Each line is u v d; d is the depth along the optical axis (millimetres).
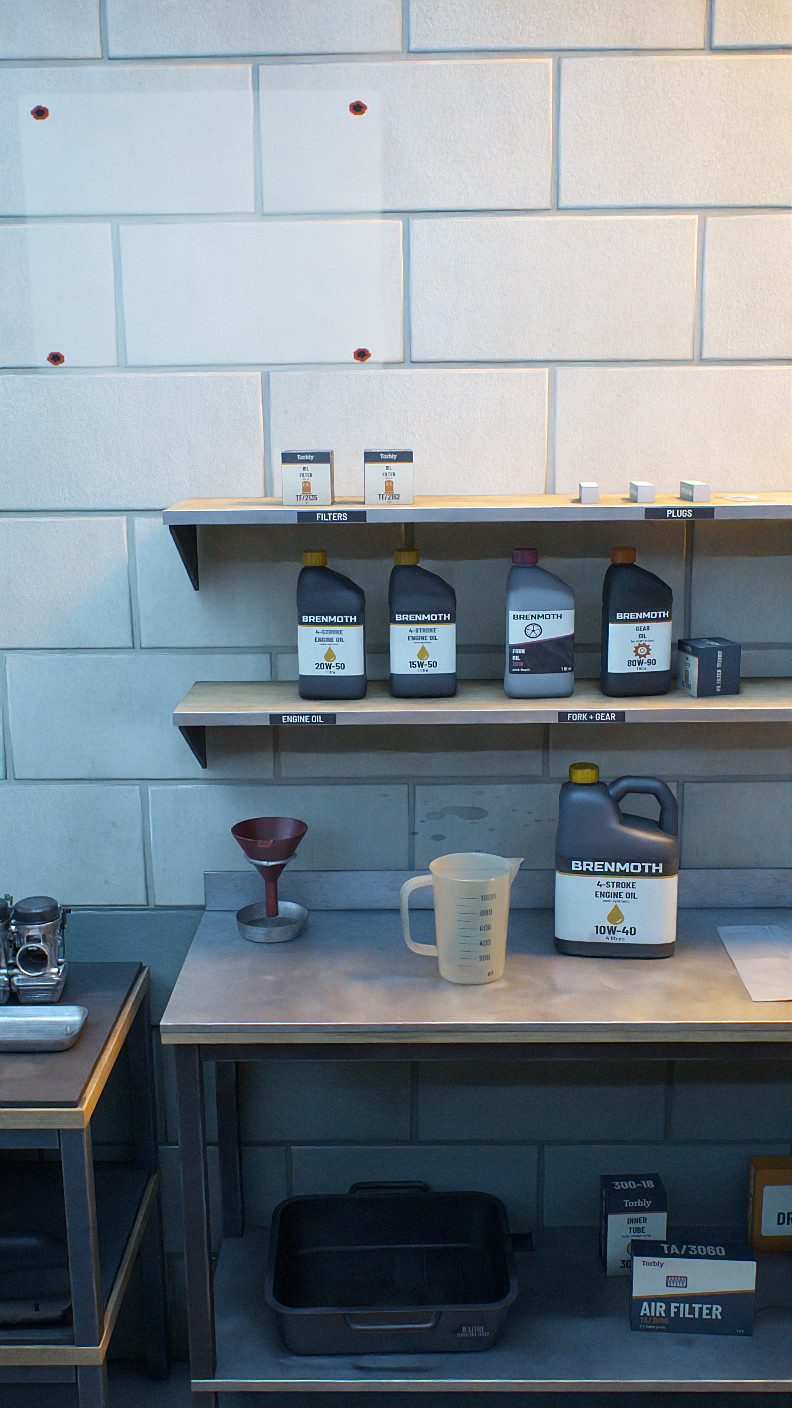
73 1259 2003
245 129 2123
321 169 2133
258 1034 1982
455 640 2157
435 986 2090
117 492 2250
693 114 2109
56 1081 2002
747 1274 2196
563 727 2328
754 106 2105
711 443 2219
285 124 2120
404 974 2134
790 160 2122
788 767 2338
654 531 2251
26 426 2228
